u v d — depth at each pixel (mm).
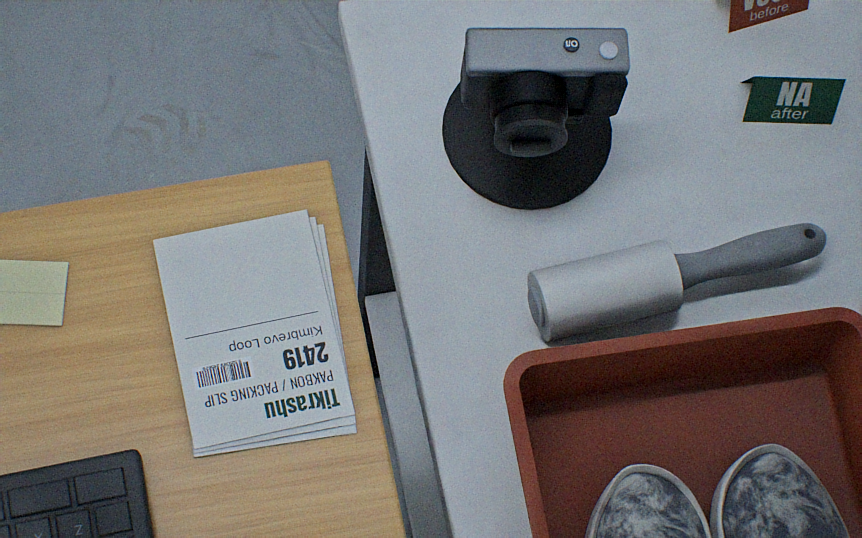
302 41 2174
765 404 1173
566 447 1154
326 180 1115
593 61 1120
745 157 1250
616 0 1295
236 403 1050
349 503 1033
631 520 1087
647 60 1276
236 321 1070
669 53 1280
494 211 1222
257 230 1094
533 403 1161
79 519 1004
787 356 1170
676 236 1222
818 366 1182
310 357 1064
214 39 2168
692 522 1094
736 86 1272
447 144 1230
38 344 1061
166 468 1035
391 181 1227
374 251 1616
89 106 2122
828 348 1161
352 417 1051
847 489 1153
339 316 1079
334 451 1045
